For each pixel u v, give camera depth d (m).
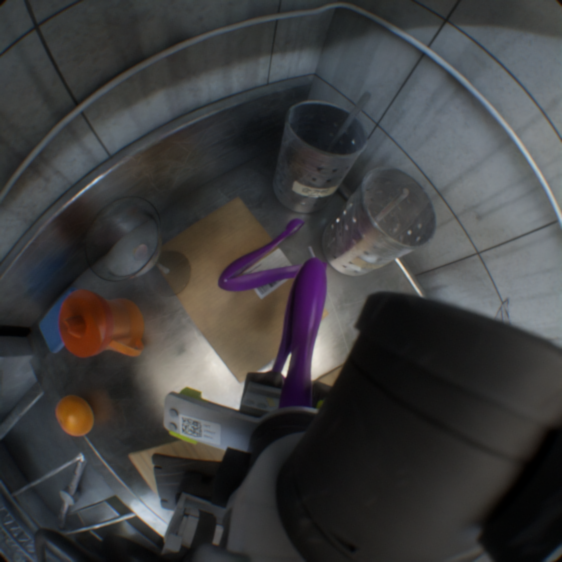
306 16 0.174
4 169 0.103
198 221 0.369
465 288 0.328
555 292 0.166
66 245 0.248
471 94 0.146
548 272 0.170
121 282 0.334
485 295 0.293
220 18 0.136
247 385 0.151
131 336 0.298
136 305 0.331
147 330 0.327
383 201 0.331
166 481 0.261
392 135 0.282
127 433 0.284
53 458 0.295
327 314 0.370
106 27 0.077
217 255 0.363
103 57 0.104
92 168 0.210
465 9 0.067
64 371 0.283
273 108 0.312
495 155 0.170
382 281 0.401
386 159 0.323
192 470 0.274
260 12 0.148
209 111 0.251
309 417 0.110
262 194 0.400
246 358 0.339
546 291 0.181
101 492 0.306
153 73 0.160
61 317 0.210
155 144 0.237
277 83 0.280
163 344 0.328
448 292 0.371
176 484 0.262
